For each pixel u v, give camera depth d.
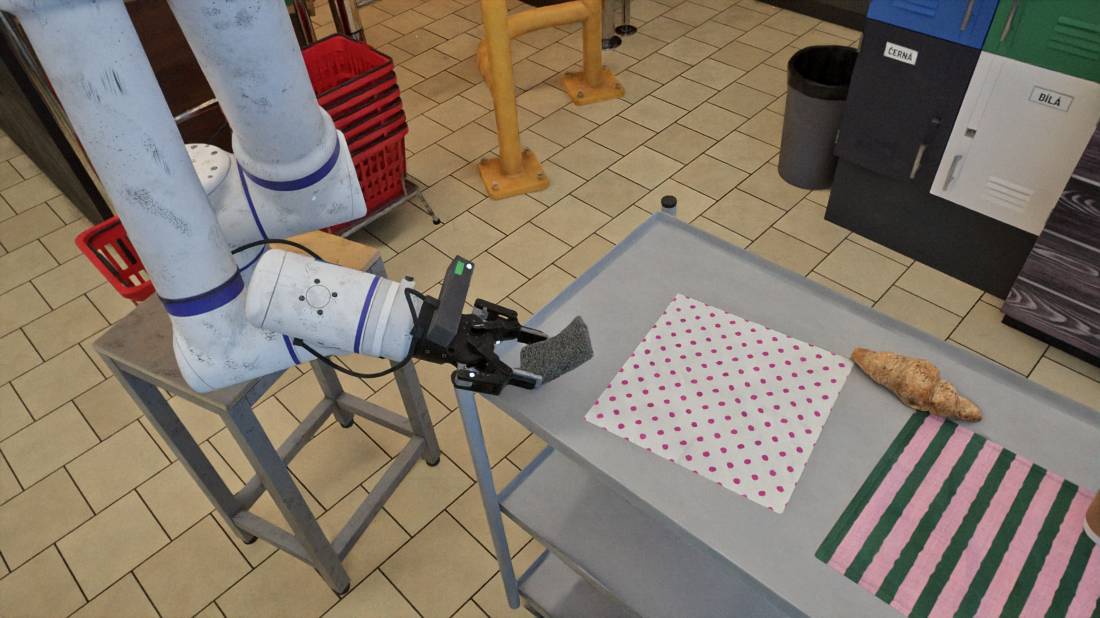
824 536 0.845
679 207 2.670
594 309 1.116
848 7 3.472
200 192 0.898
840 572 0.814
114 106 0.797
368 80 2.214
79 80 0.777
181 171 0.866
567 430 0.967
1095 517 0.801
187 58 2.423
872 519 0.855
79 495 1.982
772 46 3.448
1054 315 1.996
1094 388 2.020
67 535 1.901
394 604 1.722
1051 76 1.796
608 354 1.053
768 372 1.012
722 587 1.146
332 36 2.395
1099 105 1.758
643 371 1.026
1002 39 1.786
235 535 1.871
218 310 0.939
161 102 0.841
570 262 2.502
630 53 3.487
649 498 0.892
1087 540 0.823
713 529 0.859
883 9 1.990
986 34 1.850
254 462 1.348
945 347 1.010
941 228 2.276
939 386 0.932
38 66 1.955
